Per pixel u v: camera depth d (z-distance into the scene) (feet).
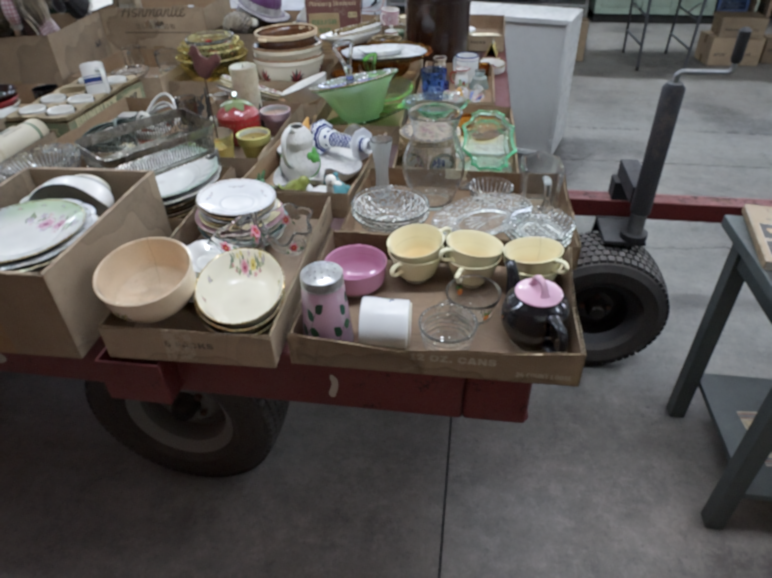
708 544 4.597
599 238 5.731
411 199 4.095
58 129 4.972
